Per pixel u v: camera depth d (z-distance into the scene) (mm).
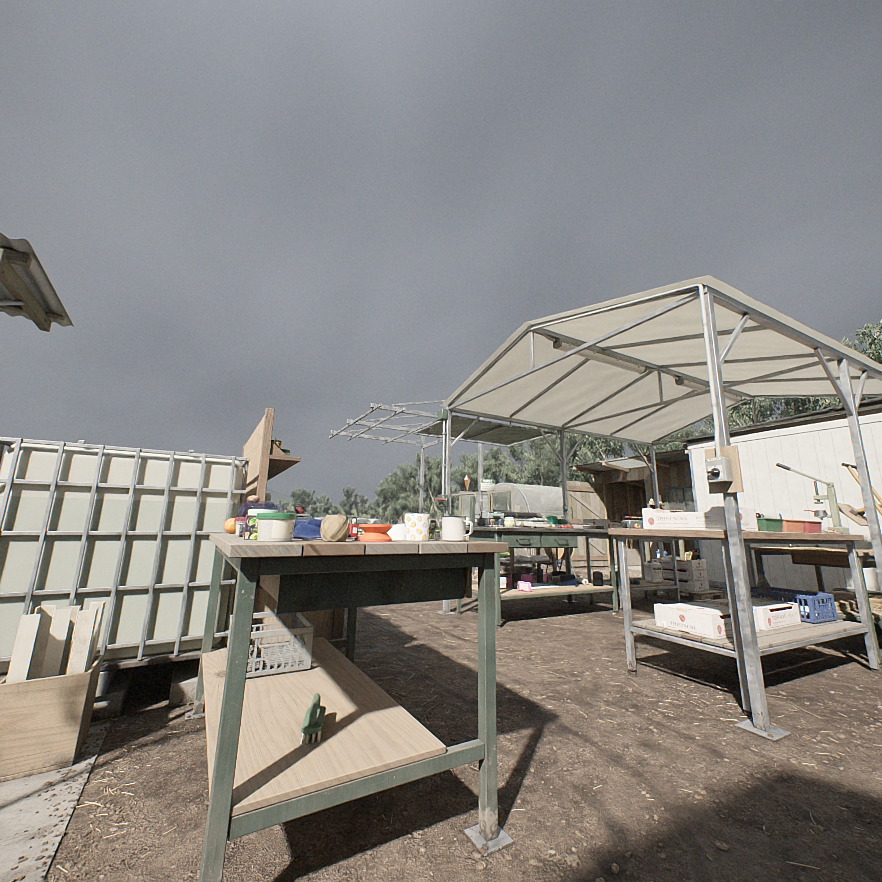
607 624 3918
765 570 6152
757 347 3393
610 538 4582
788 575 5920
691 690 2343
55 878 1074
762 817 1330
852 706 2215
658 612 2555
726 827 1279
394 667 2602
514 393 4653
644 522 2596
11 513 1861
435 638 3292
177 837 1198
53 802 1345
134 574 2029
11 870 1094
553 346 3744
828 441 5716
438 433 5674
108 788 1416
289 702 1436
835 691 2417
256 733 1225
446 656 2839
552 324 3309
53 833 1215
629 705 2120
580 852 1159
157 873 1081
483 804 1203
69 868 1102
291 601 1130
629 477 9924
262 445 2428
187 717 1896
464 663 2698
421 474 9487
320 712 1269
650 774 1531
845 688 2468
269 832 1213
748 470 6477
